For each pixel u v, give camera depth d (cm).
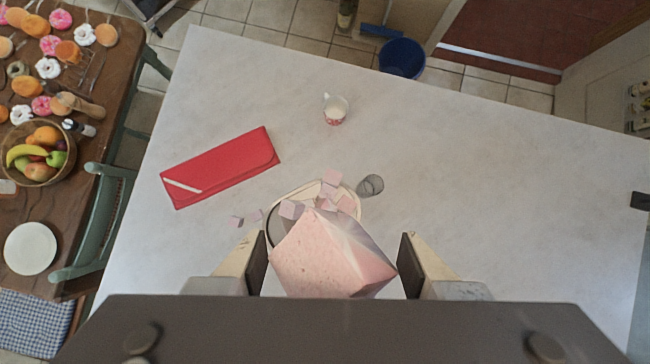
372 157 91.1
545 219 88.3
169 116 93.5
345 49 184.7
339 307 5.9
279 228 53.0
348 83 93.8
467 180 89.9
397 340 5.2
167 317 5.6
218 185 87.6
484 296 7.6
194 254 88.8
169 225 89.8
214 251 88.8
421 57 159.4
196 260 88.6
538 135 91.0
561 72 180.8
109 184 96.8
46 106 101.7
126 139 180.8
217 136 92.6
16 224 100.6
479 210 88.9
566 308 5.8
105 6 190.4
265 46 95.5
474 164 90.4
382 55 165.0
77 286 112.8
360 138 91.8
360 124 92.3
